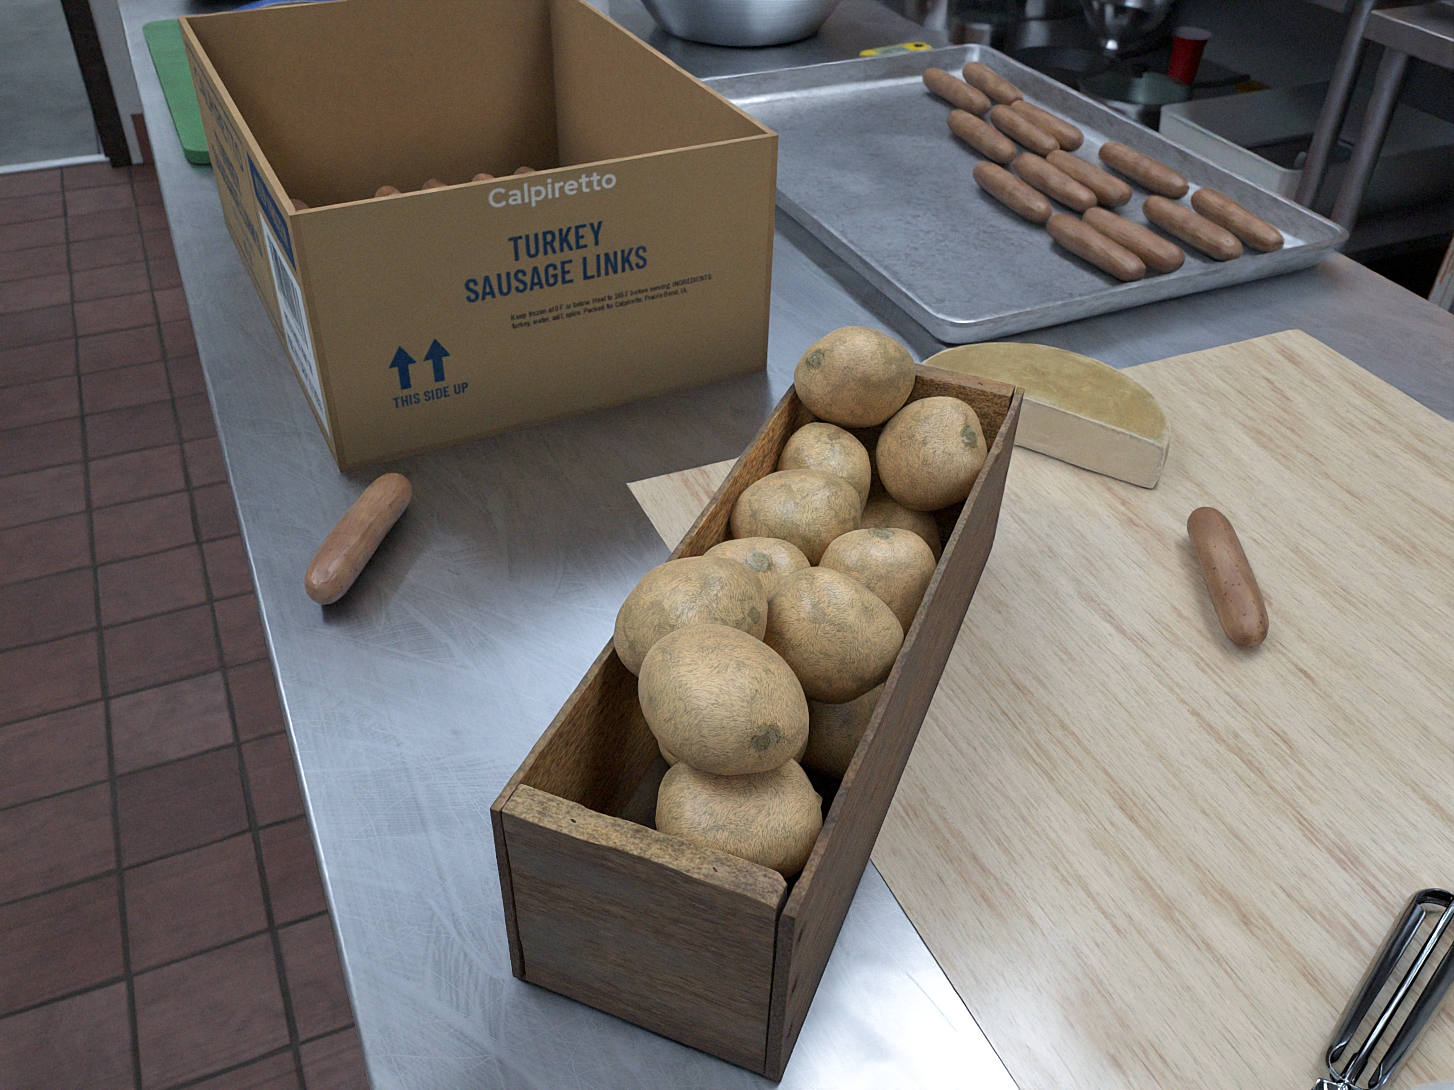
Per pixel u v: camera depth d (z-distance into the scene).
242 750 1.693
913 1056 0.404
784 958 0.352
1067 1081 0.398
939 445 0.521
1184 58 3.084
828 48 1.228
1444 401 0.731
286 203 0.574
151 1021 1.380
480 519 0.622
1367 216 2.527
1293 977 0.429
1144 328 0.793
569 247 0.637
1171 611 0.578
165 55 1.133
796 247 0.874
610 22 0.805
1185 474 0.665
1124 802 0.488
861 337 0.526
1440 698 0.537
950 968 0.429
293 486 0.640
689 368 0.715
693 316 0.696
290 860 1.553
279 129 0.856
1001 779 0.496
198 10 1.280
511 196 0.607
